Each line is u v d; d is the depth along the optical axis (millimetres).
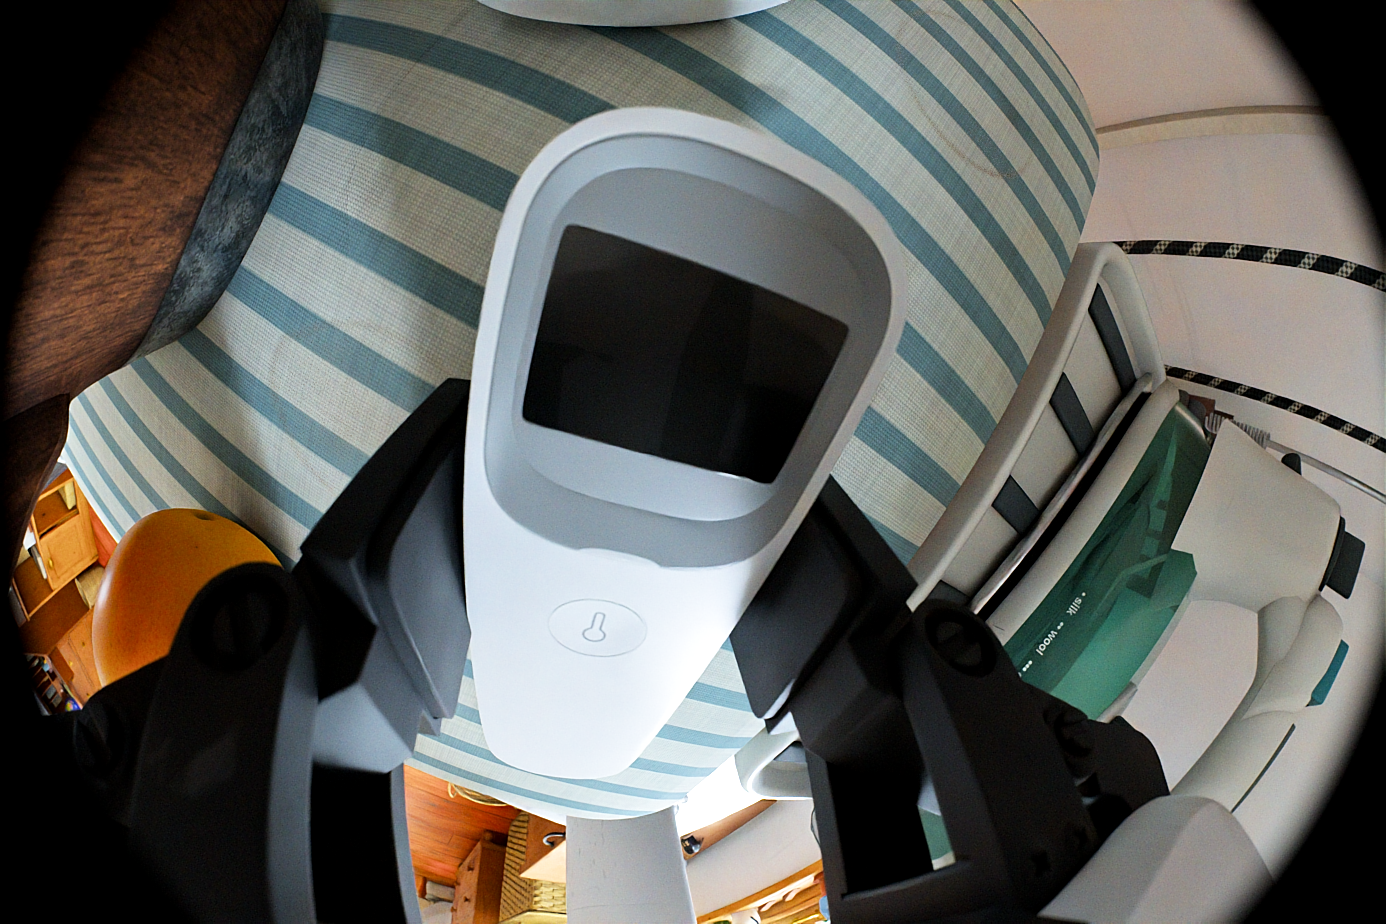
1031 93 68
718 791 367
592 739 70
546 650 52
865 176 71
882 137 69
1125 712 350
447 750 99
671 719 109
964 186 75
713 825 792
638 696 61
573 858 195
